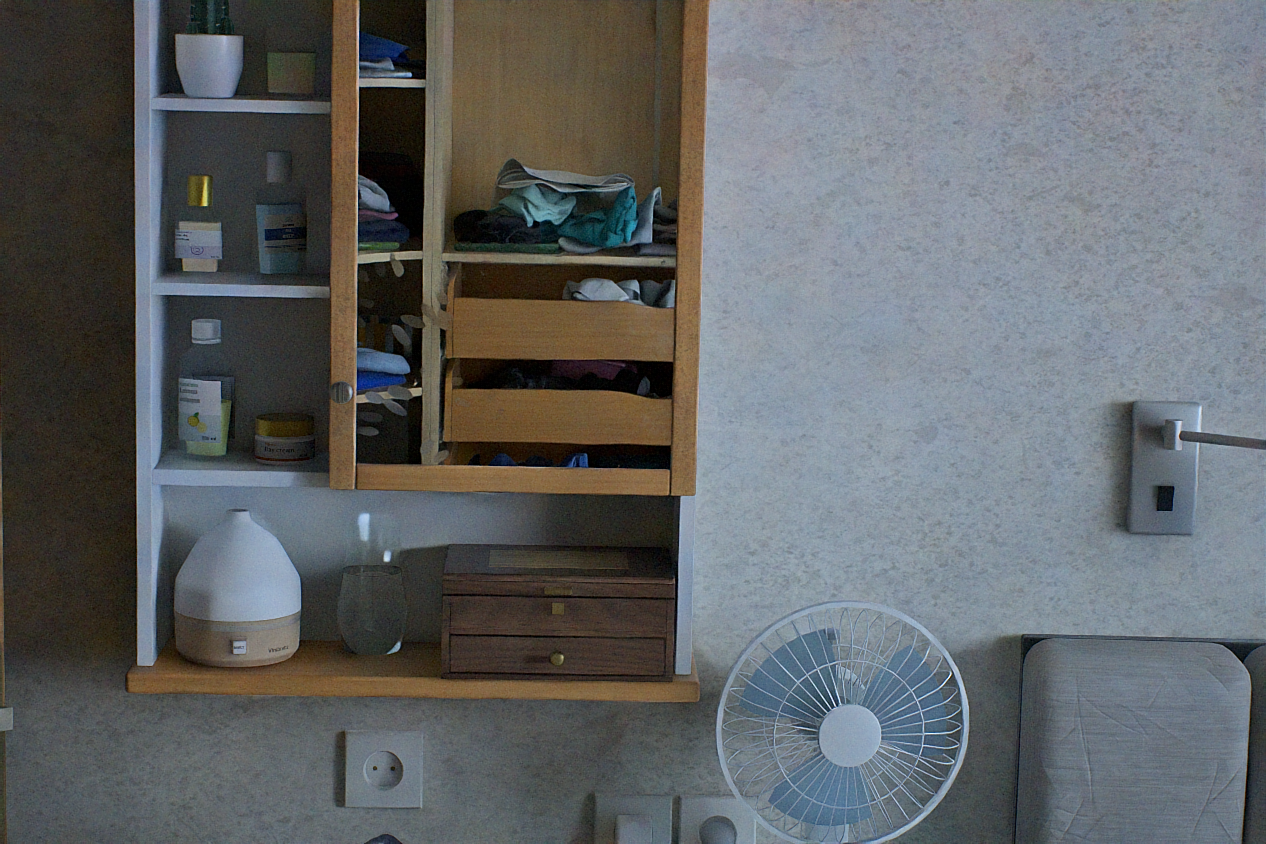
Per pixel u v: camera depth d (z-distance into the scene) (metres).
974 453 2.812
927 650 2.844
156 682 2.664
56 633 2.815
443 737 2.844
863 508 2.818
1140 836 2.757
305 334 2.764
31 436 2.782
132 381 2.776
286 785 2.847
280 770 2.844
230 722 2.835
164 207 2.712
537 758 2.850
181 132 2.728
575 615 2.661
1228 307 2.796
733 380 2.793
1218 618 2.847
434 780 2.851
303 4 2.712
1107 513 2.826
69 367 2.771
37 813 2.844
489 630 2.662
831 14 2.737
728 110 2.749
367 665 2.714
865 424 2.804
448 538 2.801
